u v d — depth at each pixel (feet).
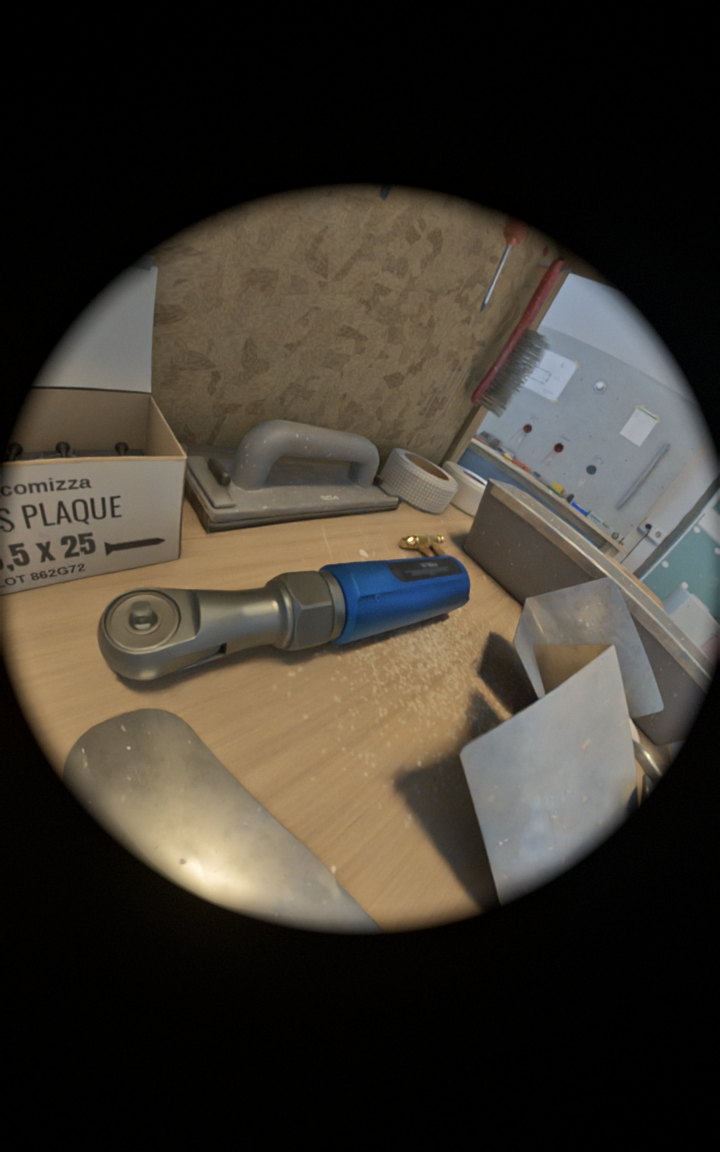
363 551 0.793
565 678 0.377
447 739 0.447
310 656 0.467
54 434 0.408
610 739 0.246
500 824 0.237
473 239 0.840
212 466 0.626
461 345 1.262
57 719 0.230
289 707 0.385
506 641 0.761
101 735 0.244
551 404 5.363
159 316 0.545
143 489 0.361
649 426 4.133
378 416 1.289
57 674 0.262
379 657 0.530
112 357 0.426
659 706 0.479
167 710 0.307
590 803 0.235
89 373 0.401
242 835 0.240
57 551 0.313
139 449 0.547
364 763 0.365
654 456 4.182
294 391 0.949
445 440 1.792
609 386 4.483
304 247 0.615
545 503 5.847
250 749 0.319
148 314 0.454
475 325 1.212
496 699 0.569
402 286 0.869
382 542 0.882
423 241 0.765
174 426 0.771
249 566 0.562
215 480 0.628
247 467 0.646
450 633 0.680
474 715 0.511
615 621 0.544
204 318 0.616
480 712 0.523
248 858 0.224
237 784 0.279
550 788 0.241
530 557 0.906
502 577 1.012
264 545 0.631
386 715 0.440
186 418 0.779
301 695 0.407
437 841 0.309
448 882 0.268
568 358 4.890
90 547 0.350
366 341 0.967
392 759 0.385
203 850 0.213
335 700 0.425
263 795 0.285
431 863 0.283
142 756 0.253
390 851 0.283
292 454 0.705
